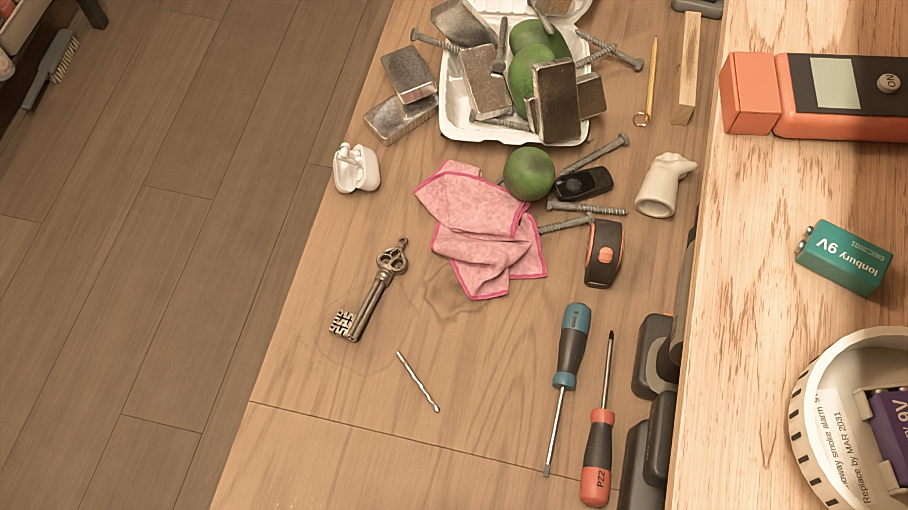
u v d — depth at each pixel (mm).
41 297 1863
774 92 507
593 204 995
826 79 510
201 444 1709
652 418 798
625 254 964
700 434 435
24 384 1770
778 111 500
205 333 1822
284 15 2249
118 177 2009
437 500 835
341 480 844
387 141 1022
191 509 1650
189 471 1684
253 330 1825
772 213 497
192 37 2213
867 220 495
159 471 1684
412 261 960
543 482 843
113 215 1960
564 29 1080
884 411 400
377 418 874
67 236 1935
